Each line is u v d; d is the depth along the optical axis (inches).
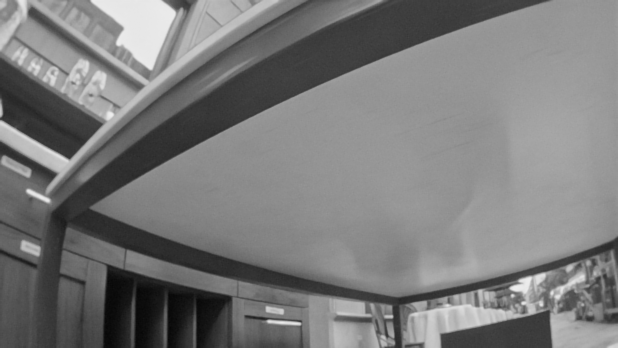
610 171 19.30
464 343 25.12
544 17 8.61
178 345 35.56
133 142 11.27
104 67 55.53
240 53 9.16
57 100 36.48
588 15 8.13
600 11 7.84
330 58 8.38
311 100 12.41
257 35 9.08
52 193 18.53
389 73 11.27
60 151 41.39
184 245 28.23
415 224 25.34
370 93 12.18
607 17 7.98
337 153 15.78
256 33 9.17
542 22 8.81
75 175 15.48
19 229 19.01
